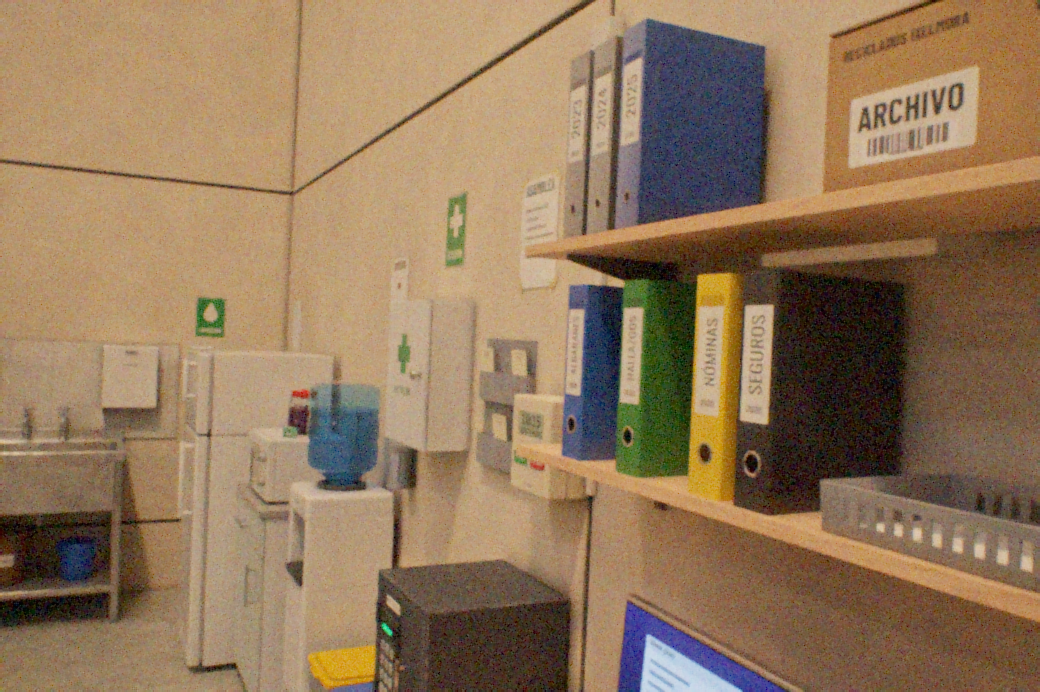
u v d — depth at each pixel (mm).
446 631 1902
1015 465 1076
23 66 4630
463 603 1960
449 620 1905
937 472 1176
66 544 4561
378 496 3155
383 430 3447
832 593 1335
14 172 4625
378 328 3561
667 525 1726
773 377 1090
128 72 4865
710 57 1431
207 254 5084
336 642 3095
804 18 1435
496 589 2082
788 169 1457
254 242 5204
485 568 2268
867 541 951
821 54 1398
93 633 4262
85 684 3656
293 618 3158
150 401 4853
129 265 4895
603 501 1945
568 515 2085
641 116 1380
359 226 3887
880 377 1188
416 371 2655
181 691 3638
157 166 4948
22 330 4662
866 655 1271
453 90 2922
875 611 1260
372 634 3155
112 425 4868
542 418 1988
